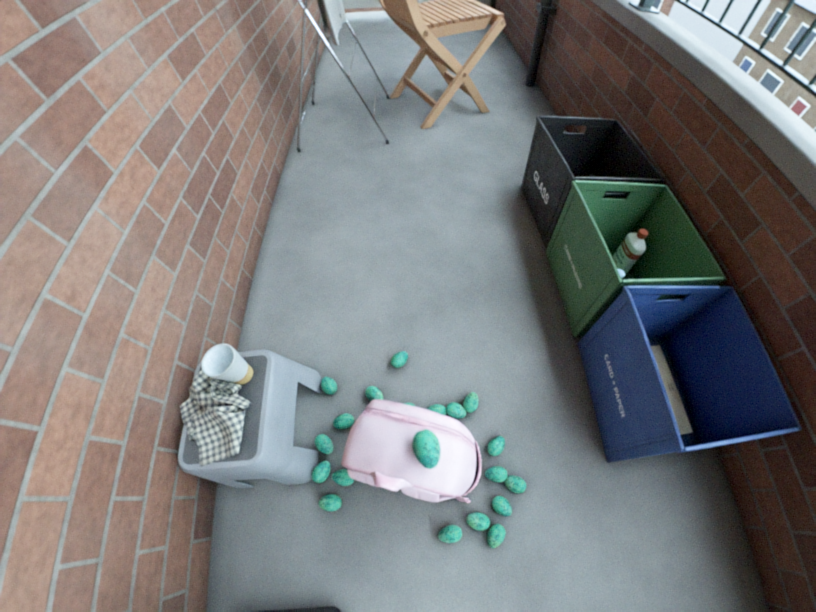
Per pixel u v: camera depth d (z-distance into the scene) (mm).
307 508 749
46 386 380
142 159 567
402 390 895
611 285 743
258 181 1083
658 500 797
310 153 1359
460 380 916
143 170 571
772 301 654
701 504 795
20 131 333
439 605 677
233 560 684
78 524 399
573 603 689
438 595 686
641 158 967
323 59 1868
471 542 740
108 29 451
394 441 469
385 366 922
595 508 785
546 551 738
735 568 725
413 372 919
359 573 696
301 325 966
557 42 1450
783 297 626
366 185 1264
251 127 1025
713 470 836
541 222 1151
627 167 1046
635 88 983
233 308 910
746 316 685
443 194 1257
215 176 827
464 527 754
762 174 625
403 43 2029
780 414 611
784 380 644
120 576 450
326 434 830
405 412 502
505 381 922
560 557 732
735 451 795
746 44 614
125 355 527
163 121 618
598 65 1160
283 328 958
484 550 734
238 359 594
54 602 339
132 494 506
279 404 673
